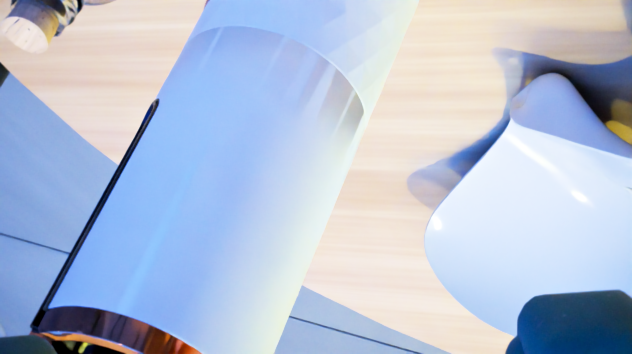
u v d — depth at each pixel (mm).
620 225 517
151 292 288
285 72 329
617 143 451
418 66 495
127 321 284
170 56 543
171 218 300
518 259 542
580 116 457
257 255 304
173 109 325
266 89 324
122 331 283
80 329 284
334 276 639
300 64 332
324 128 330
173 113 323
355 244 609
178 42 534
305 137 324
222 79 326
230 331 293
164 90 336
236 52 331
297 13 339
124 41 546
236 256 300
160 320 285
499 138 504
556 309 160
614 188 499
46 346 165
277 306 309
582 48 457
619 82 464
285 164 317
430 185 552
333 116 333
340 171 337
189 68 334
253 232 305
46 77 587
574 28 451
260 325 302
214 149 312
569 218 528
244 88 324
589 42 454
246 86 324
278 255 309
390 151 543
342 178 341
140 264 293
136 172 314
